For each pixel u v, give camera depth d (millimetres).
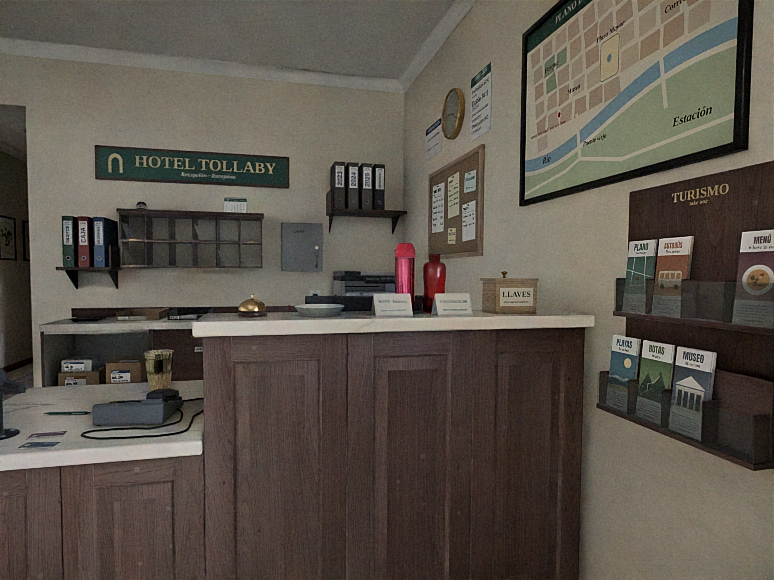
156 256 3447
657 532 1392
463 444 1533
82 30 3016
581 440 1637
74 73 3279
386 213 3573
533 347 1577
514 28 2160
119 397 1748
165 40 3140
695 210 1248
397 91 3814
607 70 1570
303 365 1406
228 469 1362
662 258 1331
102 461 1248
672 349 1255
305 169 3678
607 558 1596
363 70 3588
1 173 5717
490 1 2384
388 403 1468
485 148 2447
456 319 1454
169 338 3018
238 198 3448
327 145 3709
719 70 1186
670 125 1329
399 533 1496
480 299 2513
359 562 1468
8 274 5861
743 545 1143
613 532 1568
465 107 2683
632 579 1488
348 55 3342
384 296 1504
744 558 1141
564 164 1796
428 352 1490
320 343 1409
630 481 1494
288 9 2762
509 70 2206
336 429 1432
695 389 1173
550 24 1877
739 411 1083
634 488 1478
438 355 1504
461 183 2708
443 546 1541
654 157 1384
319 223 3635
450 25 2848
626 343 1408
